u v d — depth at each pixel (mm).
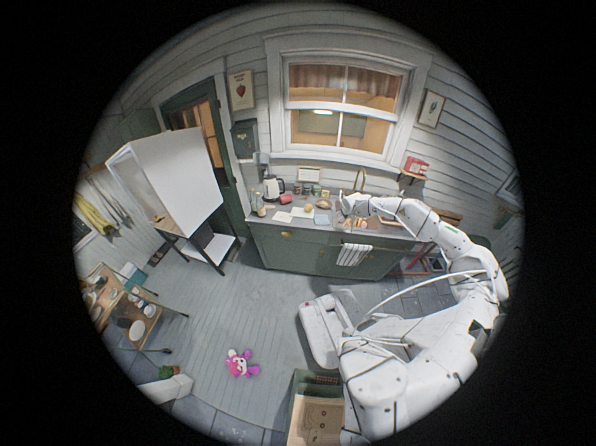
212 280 1388
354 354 190
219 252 1460
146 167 452
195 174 855
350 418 146
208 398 477
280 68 553
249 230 1821
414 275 1401
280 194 1122
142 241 1327
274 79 598
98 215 625
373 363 143
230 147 1002
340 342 328
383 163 924
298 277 1498
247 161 1048
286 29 350
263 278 1474
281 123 857
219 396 513
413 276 1392
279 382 675
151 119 695
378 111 682
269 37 381
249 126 805
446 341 108
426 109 510
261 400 546
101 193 643
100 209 678
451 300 1010
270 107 752
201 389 518
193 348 773
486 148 457
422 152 741
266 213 984
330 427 178
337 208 1198
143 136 701
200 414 359
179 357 669
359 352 191
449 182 808
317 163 1053
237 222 1756
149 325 565
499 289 103
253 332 1002
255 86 651
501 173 486
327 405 244
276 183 1040
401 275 1430
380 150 2057
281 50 447
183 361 653
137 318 579
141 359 507
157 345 674
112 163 445
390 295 1246
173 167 639
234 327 1015
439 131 578
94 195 565
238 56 477
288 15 279
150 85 503
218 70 522
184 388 441
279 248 1155
